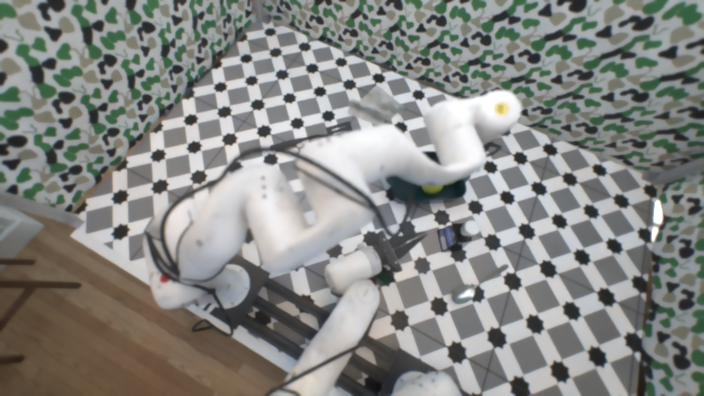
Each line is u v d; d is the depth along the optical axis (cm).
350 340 51.0
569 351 79.5
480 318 82.0
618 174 101.4
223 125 104.4
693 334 71.1
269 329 77.2
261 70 114.9
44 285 131.1
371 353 77.8
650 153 95.3
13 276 148.3
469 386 75.6
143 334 139.9
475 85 104.7
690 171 90.4
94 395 130.2
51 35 67.5
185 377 133.6
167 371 134.4
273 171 41.7
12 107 67.4
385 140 38.7
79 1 69.3
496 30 84.9
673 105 80.8
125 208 91.3
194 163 98.2
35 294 145.4
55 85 72.7
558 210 95.5
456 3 85.3
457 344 79.3
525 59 88.3
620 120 89.8
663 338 76.5
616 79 82.3
